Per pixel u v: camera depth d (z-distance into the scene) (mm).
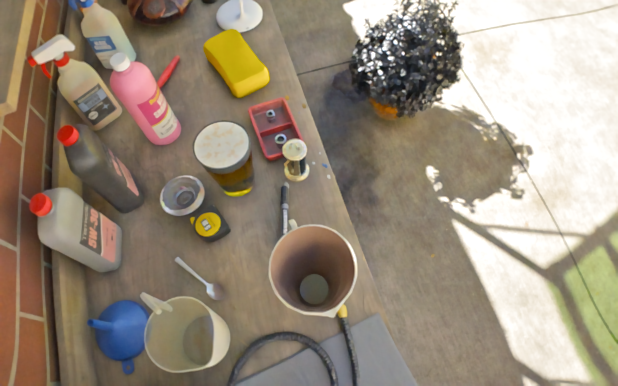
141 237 806
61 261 690
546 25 2283
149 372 682
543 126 1923
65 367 593
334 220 811
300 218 815
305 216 817
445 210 1727
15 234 604
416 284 1579
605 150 1847
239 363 674
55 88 896
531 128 1918
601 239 1628
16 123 686
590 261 1585
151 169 883
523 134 1903
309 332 709
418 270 1605
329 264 686
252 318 724
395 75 1527
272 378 672
